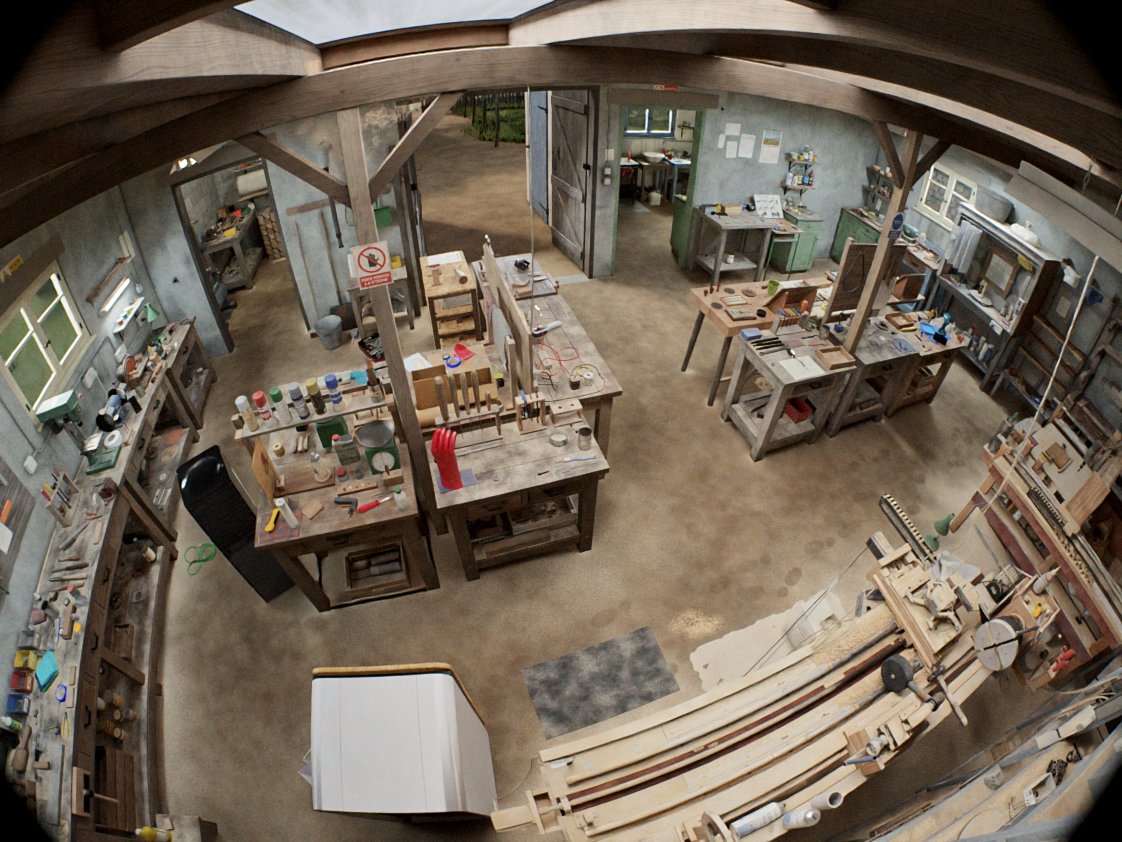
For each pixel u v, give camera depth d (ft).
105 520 7.143
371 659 8.648
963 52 0.999
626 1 3.000
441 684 5.131
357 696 4.917
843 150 17.697
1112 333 9.320
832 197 19.390
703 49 5.570
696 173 17.067
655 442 12.858
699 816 4.485
